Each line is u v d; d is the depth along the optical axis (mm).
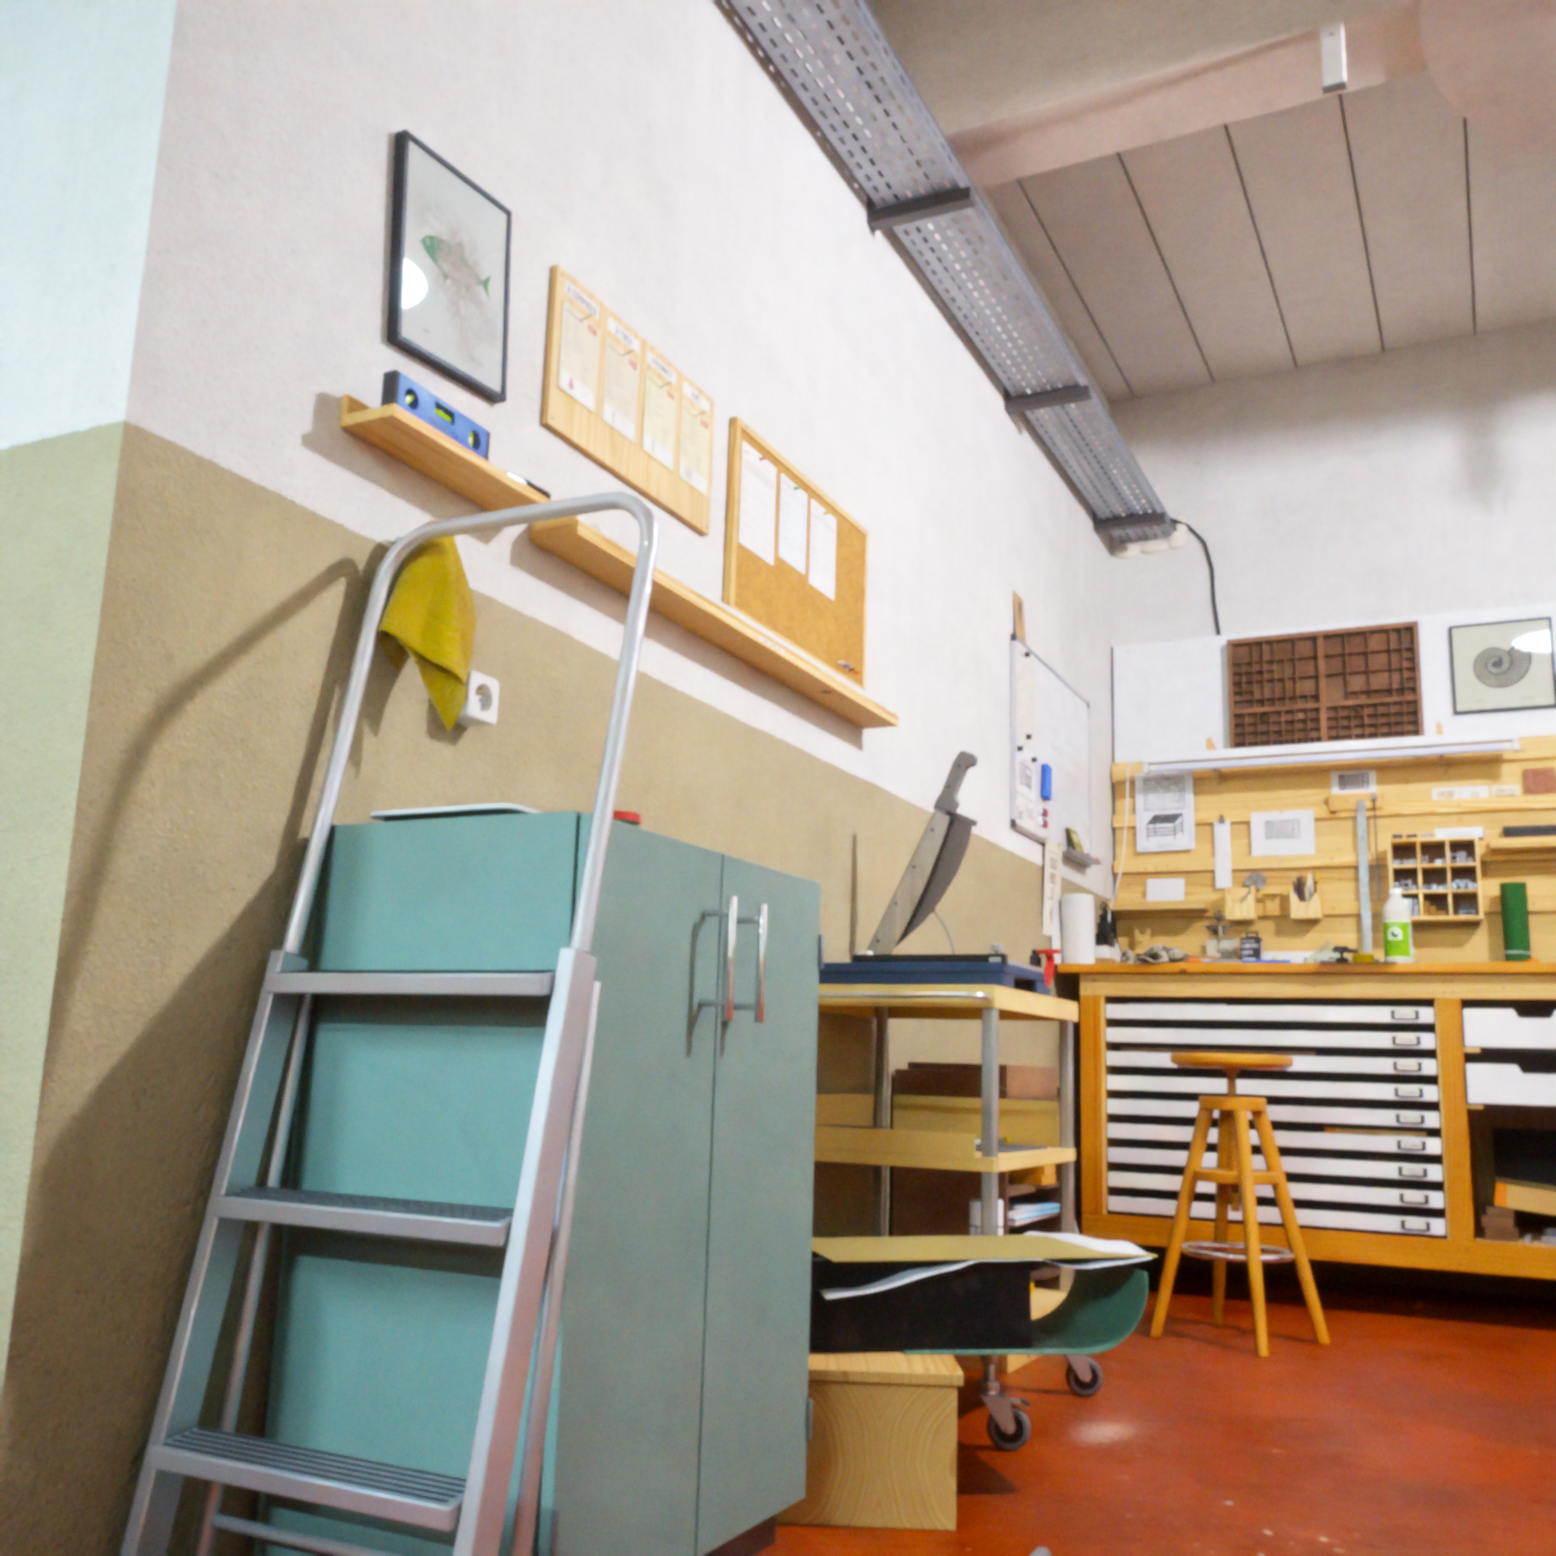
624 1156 1602
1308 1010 4285
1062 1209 2994
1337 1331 3817
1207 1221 4314
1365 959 4458
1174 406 5695
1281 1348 3542
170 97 1634
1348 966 4226
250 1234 1644
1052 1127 3061
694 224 2741
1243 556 5462
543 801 2199
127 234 1610
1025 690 4498
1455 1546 2042
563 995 1465
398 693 1920
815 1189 2976
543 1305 1424
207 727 1630
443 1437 1518
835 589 3208
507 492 2043
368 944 1687
